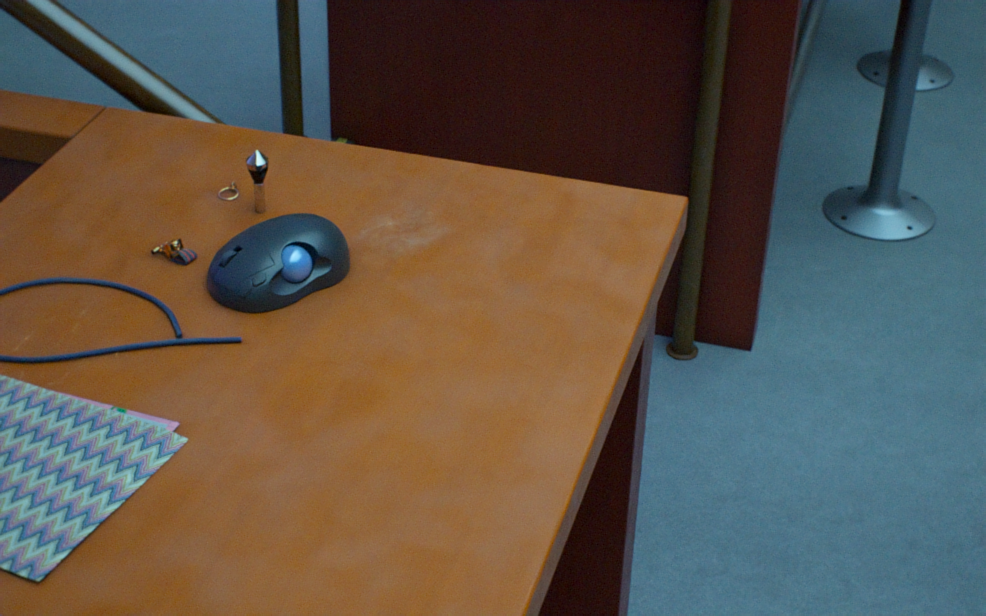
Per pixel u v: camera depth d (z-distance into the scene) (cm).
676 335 318.3
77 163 162.2
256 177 152.1
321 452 124.3
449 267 147.1
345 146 166.3
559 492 120.8
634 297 143.5
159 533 116.2
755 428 301.5
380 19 307.1
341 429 126.7
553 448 125.3
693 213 302.7
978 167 389.5
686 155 303.8
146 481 121.0
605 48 297.1
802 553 272.8
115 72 172.7
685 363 318.6
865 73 430.6
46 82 342.8
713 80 287.7
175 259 147.2
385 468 122.8
